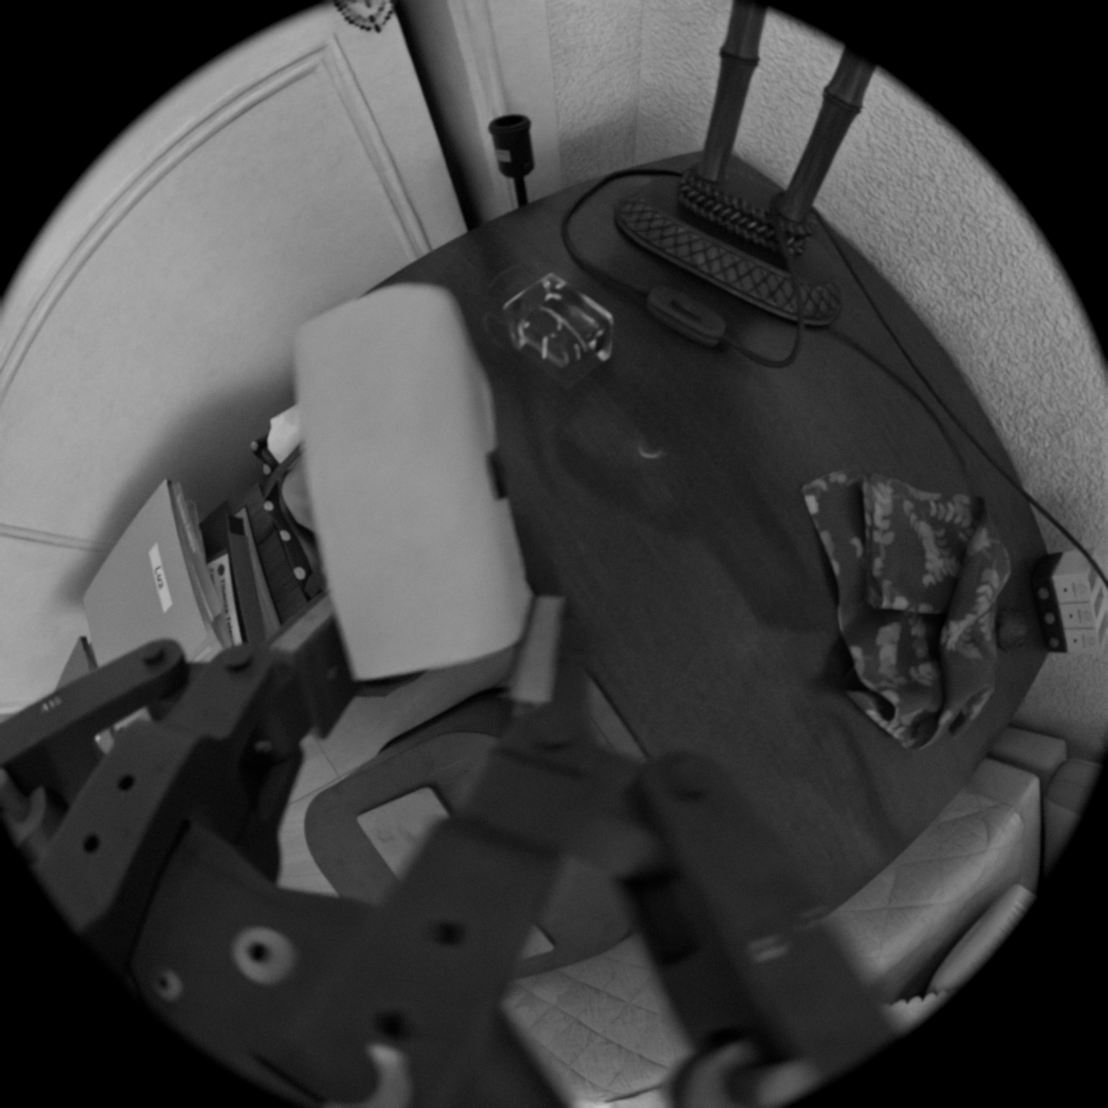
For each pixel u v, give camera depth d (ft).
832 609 0.779
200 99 0.385
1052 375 0.484
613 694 0.808
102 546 1.578
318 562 1.622
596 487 0.858
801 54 0.418
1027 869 0.604
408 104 0.850
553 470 0.870
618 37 0.723
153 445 1.461
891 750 0.718
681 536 0.830
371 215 1.274
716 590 0.811
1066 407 0.479
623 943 1.645
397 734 2.697
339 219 1.201
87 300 0.665
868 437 0.809
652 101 1.058
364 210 1.230
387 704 2.728
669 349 0.879
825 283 0.756
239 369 1.536
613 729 2.573
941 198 0.491
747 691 0.781
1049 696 0.832
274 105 0.581
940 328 0.833
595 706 2.602
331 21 0.371
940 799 0.671
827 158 0.452
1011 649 0.669
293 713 0.201
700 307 0.812
